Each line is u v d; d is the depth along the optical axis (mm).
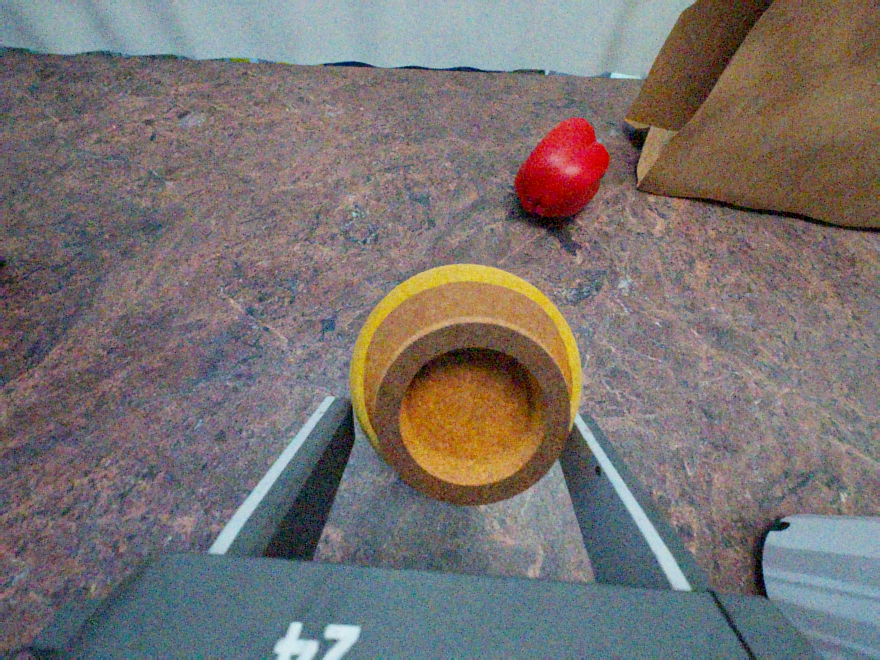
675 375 240
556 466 199
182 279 247
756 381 243
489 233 303
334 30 434
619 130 428
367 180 329
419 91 438
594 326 257
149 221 275
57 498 169
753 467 209
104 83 383
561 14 455
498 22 444
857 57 238
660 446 211
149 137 336
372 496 182
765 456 213
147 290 240
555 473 197
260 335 228
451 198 325
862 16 221
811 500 201
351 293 254
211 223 280
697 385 237
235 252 266
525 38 470
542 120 425
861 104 257
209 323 230
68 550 159
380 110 404
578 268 289
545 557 174
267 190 308
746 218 349
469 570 168
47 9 380
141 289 240
